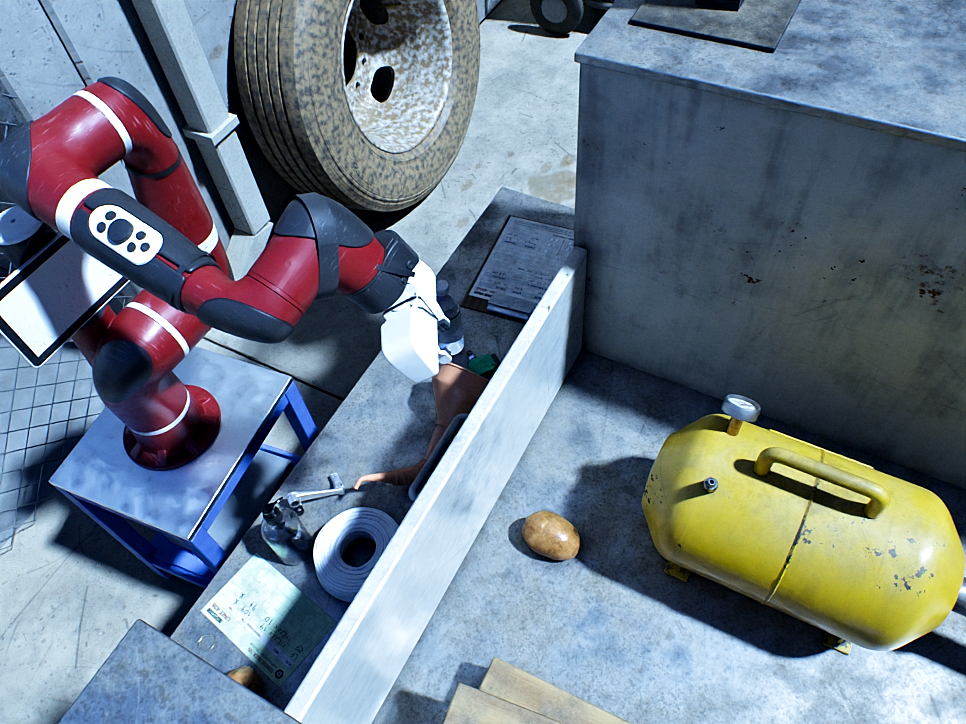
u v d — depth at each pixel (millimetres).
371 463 1529
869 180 962
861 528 1005
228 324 896
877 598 989
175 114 2123
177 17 1887
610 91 1054
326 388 2339
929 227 970
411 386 1634
